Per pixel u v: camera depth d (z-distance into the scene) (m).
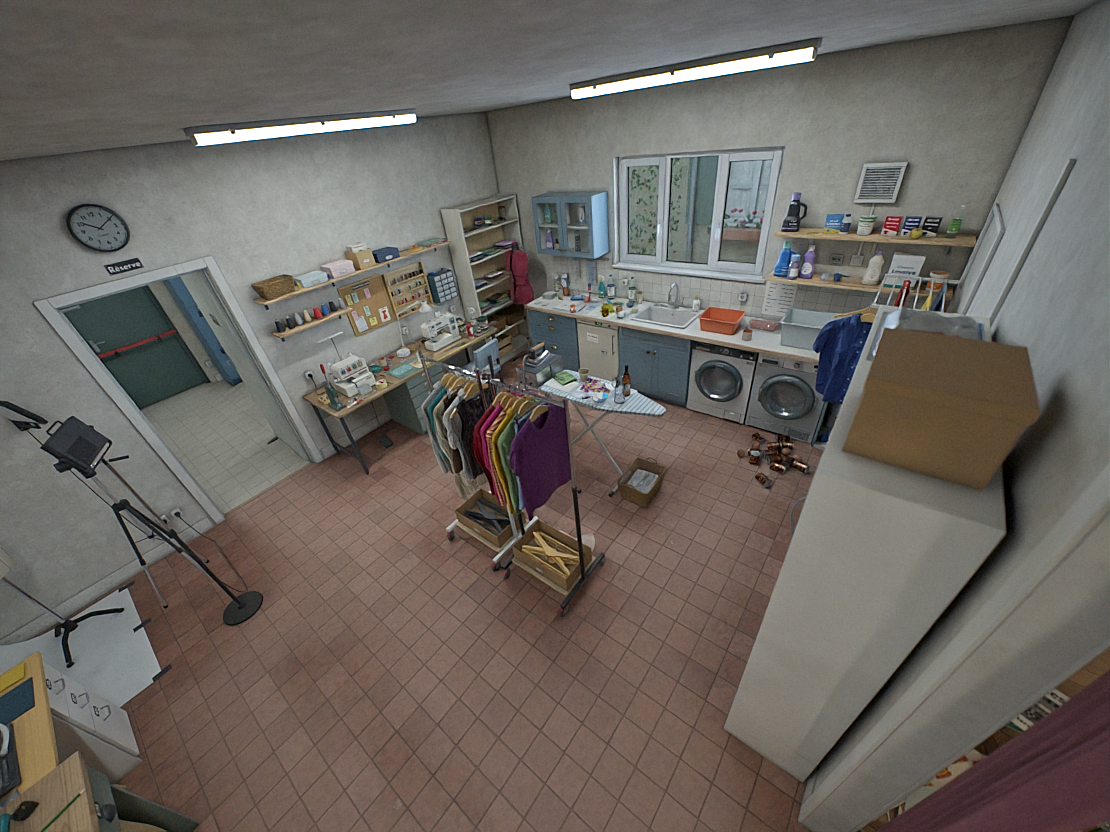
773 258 3.783
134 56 0.845
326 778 2.192
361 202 4.053
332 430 4.503
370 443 4.667
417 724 2.358
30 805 1.467
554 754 2.175
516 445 2.122
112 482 3.204
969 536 0.964
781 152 3.412
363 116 2.856
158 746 2.396
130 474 3.277
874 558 1.145
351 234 4.068
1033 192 1.847
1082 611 0.759
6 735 1.777
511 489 2.356
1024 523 0.920
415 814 2.035
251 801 2.141
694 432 4.202
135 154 2.803
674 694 2.340
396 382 4.151
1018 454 1.076
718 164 3.753
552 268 5.415
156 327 5.868
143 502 2.443
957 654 0.970
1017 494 1.003
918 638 1.186
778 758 1.993
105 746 2.175
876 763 1.332
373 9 0.780
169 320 5.903
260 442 4.931
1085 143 1.386
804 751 1.828
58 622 3.165
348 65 1.252
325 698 2.522
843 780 1.491
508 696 2.426
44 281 2.653
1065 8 1.921
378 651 2.727
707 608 2.722
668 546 3.142
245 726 2.438
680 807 1.951
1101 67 1.483
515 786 2.085
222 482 4.381
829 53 2.900
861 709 1.475
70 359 2.844
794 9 1.280
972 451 0.981
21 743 1.774
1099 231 1.058
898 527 1.059
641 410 3.063
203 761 2.312
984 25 2.279
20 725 1.837
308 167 3.621
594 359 4.950
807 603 1.379
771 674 1.693
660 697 2.336
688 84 3.504
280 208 3.550
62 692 2.114
